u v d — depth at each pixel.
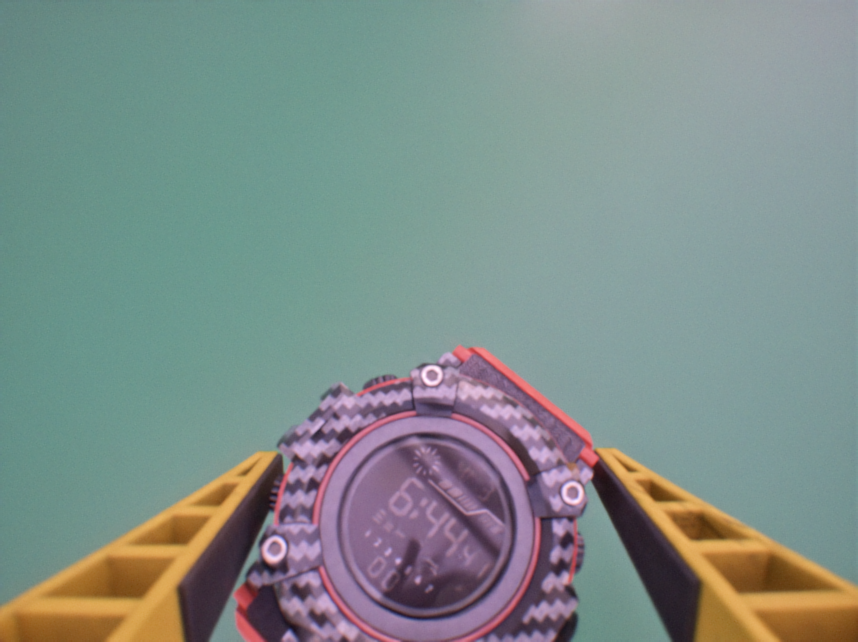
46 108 0.206
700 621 0.065
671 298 0.185
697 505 0.083
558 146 0.208
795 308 0.185
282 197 0.194
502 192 0.199
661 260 0.191
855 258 0.195
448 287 0.183
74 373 0.166
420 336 0.176
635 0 0.244
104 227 0.187
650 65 0.228
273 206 0.193
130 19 0.226
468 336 0.176
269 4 0.233
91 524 0.150
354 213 0.193
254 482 0.095
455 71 0.221
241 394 0.166
